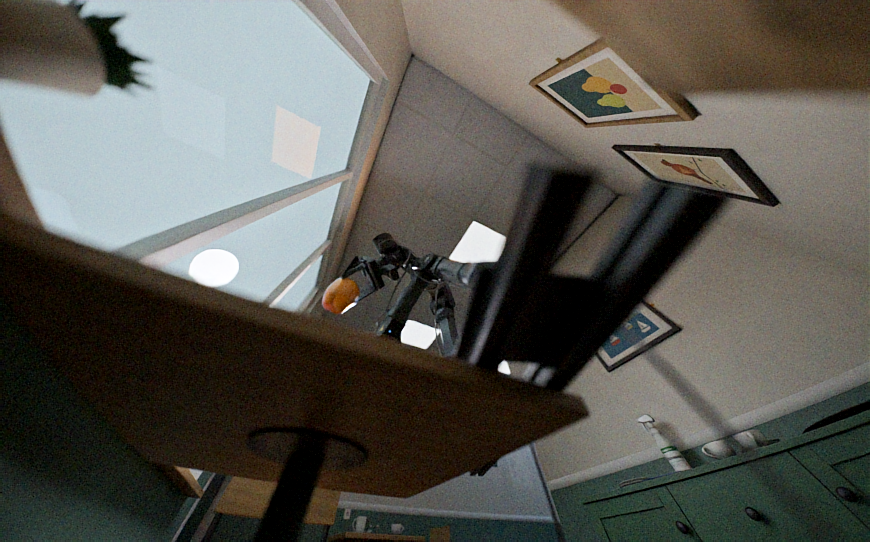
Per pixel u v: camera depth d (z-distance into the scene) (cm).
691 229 15.9
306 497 29.5
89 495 39.1
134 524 57.0
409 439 31.9
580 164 177.1
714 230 127.4
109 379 23.1
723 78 12.2
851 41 6.9
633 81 60.6
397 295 268.4
